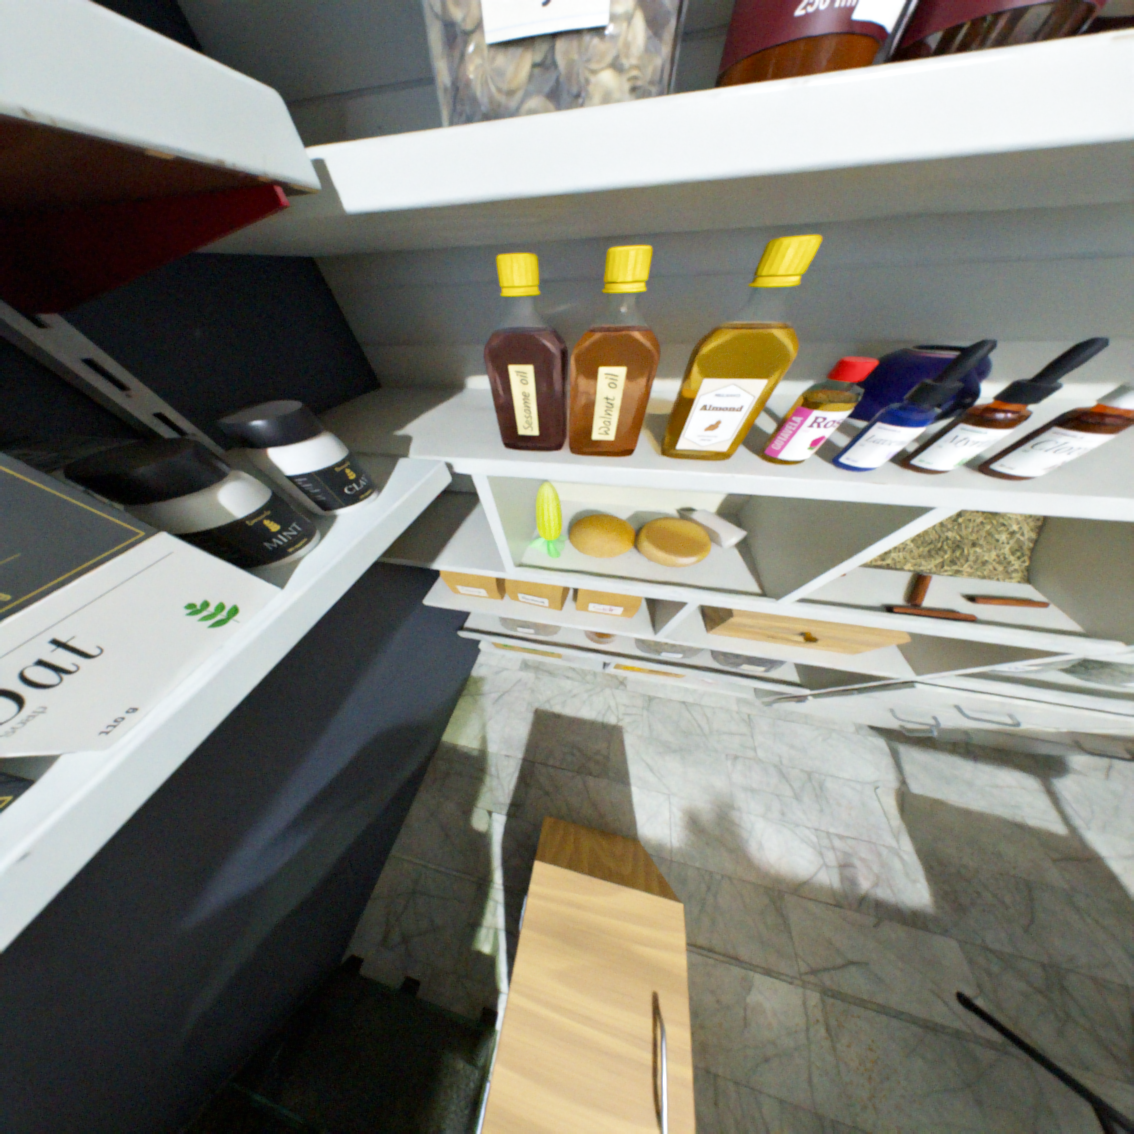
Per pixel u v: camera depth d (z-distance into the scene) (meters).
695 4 0.210
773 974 0.711
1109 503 0.219
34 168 0.099
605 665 1.176
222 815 0.407
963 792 0.940
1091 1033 0.644
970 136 0.110
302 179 0.130
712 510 0.634
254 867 0.468
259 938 0.501
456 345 0.440
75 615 0.099
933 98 0.105
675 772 1.003
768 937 0.750
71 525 0.096
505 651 1.274
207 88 0.100
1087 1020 0.655
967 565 0.483
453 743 1.088
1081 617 0.414
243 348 0.334
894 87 0.105
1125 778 0.951
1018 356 0.337
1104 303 0.292
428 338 0.439
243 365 0.337
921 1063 0.626
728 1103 0.603
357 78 0.261
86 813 0.104
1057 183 0.167
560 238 0.309
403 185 0.147
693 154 0.124
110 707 0.110
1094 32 0.144
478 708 1.174
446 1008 0.693
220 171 0.109
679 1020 0.475
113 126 0.084
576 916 0.556
